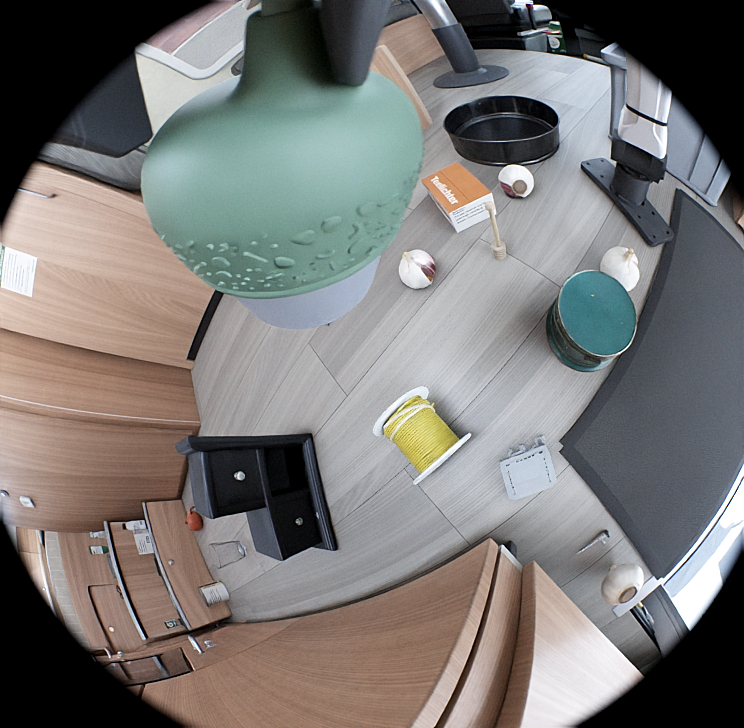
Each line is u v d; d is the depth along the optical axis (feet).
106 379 1.651
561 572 0.604
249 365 1.953
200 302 2.451
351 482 1.233
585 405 0.725
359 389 1.294
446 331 1.091
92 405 1.322
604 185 0.630
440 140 1.273
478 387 0.979
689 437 0.385
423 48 1.369
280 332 1.762
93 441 1.307
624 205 0.578
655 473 0.469
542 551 0.685
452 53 0.901
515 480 0.783
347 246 0.165
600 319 0.567
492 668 0.174
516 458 0.805
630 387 0.607
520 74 0.879
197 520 2.302
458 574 0.526
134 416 1.765
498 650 0.219
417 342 1.160
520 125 0.921
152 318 2.070
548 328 0.831
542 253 0.879
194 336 2.673
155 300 1.979
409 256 1.005
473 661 0.189
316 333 1.538
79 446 1.153
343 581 1.150
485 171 1.065
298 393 1.545
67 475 1.038
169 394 2.404
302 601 1.296
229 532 1.934
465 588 0.417
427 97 1.454
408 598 0.568
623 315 0.517
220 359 2.358
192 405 2.612
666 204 0.426
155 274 1.803
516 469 0.790
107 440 1.465
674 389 0.470
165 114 1.133
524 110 0.831
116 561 1.494
